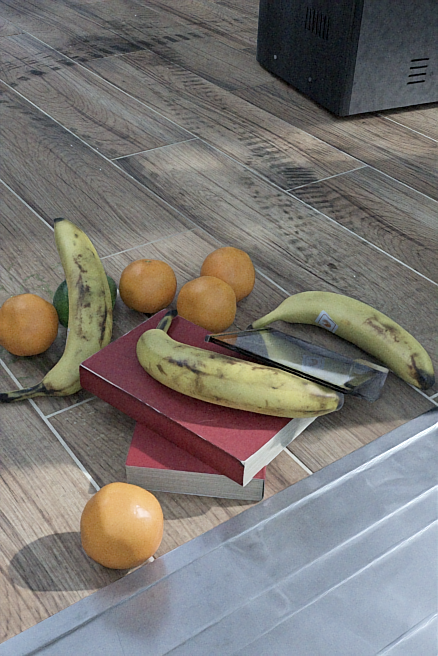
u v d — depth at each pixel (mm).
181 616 539
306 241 956
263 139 1197
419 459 665
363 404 723
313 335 805
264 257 923
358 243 956
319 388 616
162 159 1129
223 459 603
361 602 552
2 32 1580
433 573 573
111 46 1529
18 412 700
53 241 937
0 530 596
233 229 974
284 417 630
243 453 597
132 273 794
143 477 624
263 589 555
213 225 980
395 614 545
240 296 818
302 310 796
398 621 541
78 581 562
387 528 605
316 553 584
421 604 552
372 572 572
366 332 759
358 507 621
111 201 1022
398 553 587
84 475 643
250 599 548
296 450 673
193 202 1027
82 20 1665
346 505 622
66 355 708
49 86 1347
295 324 819
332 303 789
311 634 531
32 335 727
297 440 683
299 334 805
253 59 1496
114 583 558
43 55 1476
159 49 1526
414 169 1129
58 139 1173
